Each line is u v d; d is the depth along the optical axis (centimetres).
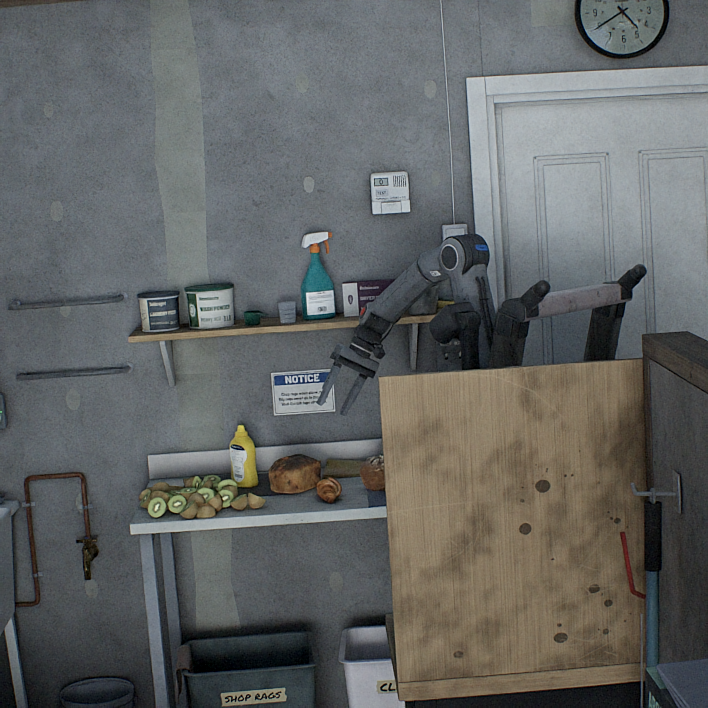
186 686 507.1
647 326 502.9
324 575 503.3
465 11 480.0
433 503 288.0
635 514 289.6
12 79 478.2
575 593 291.4
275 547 501.5
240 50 479.4
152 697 507.2
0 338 489.3
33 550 497.2
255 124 482.7
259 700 456.1
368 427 497.1
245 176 484.9
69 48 477.5
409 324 484.8
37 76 478.3
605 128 494.0
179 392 493.5
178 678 465.7
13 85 478.5
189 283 488.8
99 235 485.9
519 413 286.2
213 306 470.0
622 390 286.3
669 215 498.0
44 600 501.5
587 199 496.4
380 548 502.7
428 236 489.3
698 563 250.7
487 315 386.6
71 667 504.9
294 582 503.3
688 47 483.7
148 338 464.7
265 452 495.5
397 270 490.5
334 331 492.5
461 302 387.4
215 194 485.3
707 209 498.6
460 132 485.2
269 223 487.1
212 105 481.5
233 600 503.5
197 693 454.1
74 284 487.7
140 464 496.3
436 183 487.1
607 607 292.0
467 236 388.8
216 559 501.4
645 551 262.3
